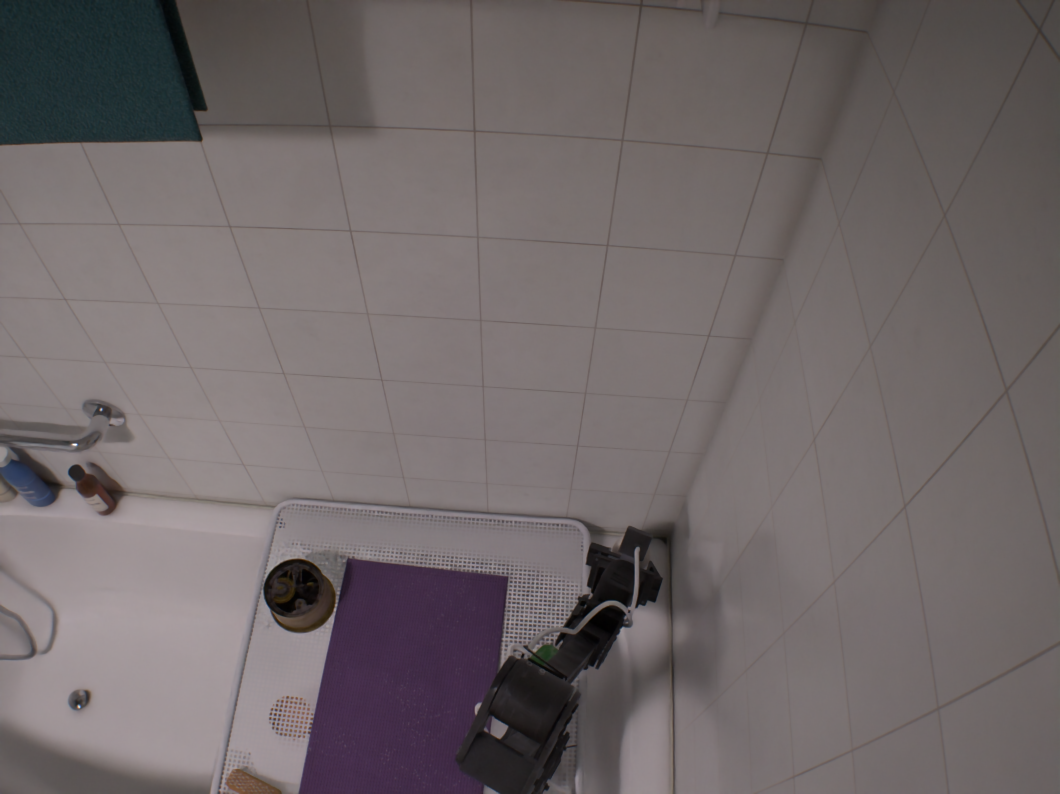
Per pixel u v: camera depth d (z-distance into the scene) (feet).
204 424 4.244
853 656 2.015
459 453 4.317
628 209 2.794
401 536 4.796
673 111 2.433
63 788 5.138
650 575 4.183
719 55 2.250
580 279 3.115
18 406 4.234
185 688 5.683
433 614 4.508
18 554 5.355
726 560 3.514
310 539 4.763
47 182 2.791
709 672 3.632
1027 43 1.310
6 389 4.086
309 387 3.871
